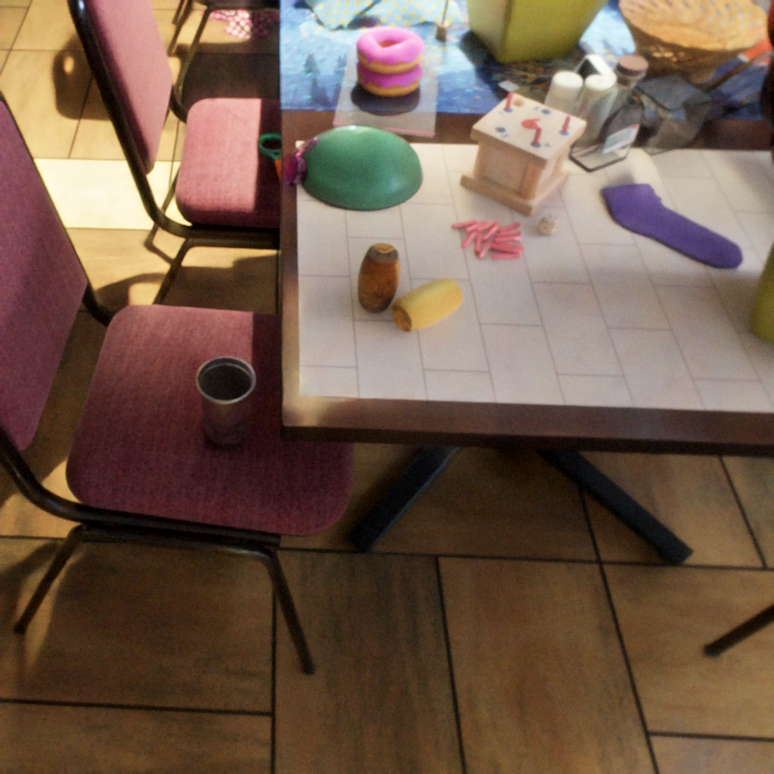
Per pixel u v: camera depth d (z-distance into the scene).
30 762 1.386
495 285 1.057
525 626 1.532
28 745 1.404
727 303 1.032
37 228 1.231
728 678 1.467
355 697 1.451
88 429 1.264
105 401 1.294
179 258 1.687
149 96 1.607
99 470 1.213
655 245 1.105
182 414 1.270
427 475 1.693
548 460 1.735
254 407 1.276
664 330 1.003
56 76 2.813
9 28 3.035
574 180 1.199
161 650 1.509
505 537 1.653
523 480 1.740
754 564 1.610
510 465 1.765
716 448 0.905
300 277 1.070
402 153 1.177
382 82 1.315
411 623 1.538
